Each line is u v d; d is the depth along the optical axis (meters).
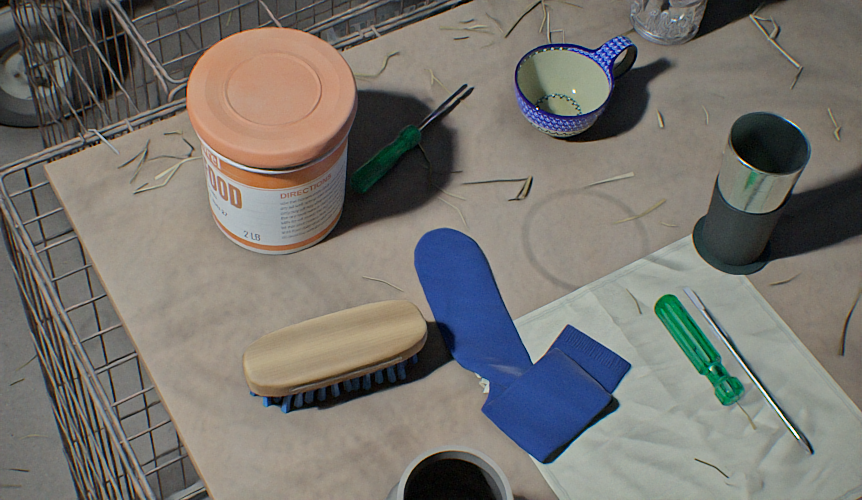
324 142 1.191
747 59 1.498
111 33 2.602
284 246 1.289
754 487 1.171
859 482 1.186
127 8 2.645
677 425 1.209
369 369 1.183
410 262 1.304
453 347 1.241
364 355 1.179
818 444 1.207
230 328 1.247
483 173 1.377
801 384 1.244
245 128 1.195
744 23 1.532
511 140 1.407
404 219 1.335
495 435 1.194
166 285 1.272
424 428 1.194
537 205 1.356
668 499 1.165
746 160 1.298
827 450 1.204
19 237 1.314
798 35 1.525
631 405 1.219
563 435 1.190
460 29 1.502
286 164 1.187
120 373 2.147
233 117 1.203
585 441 1.194
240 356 1.229
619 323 1.272
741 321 1.282
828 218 1.366
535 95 1.434
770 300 1.300
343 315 1.203
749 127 1.268
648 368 1.243
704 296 1.298
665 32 1.489
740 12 1.543
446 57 1.475
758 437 1.207
